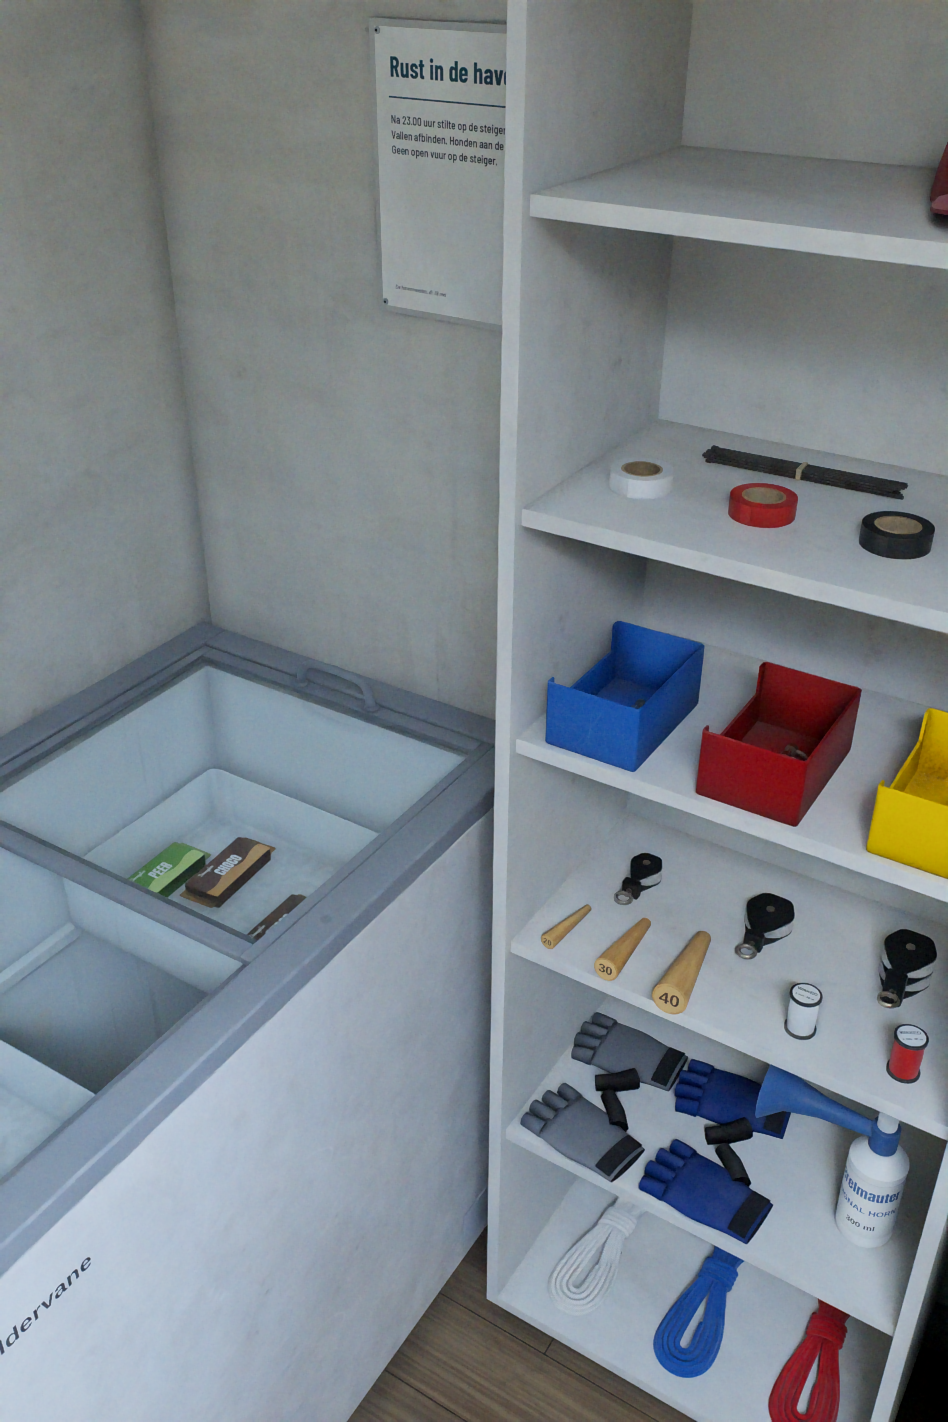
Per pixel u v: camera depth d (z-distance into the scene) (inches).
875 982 57.55
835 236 38.28
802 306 51.62
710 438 55.00
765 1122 65.85
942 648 54.82
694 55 49.65
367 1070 59.01
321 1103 56.13
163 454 72.47
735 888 62.97
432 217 58.86
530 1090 67.85
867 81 46.87
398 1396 71.59
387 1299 68.65
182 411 72.78
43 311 62.91
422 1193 68.64
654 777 51.60
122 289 66.68
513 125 41.61
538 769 56.91
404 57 56.16
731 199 42.10
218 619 79.61
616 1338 70.78
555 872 62.12
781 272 51.48
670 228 40.83
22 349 62.49
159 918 54.15
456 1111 69.45
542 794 58.08
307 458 69.83
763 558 44.95
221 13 60.49
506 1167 68.04
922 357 50.03
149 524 73.08
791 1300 72.76
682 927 60.55
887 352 50.65
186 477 74.55
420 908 58.93
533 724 54.90
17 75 58.22
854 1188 59.25
